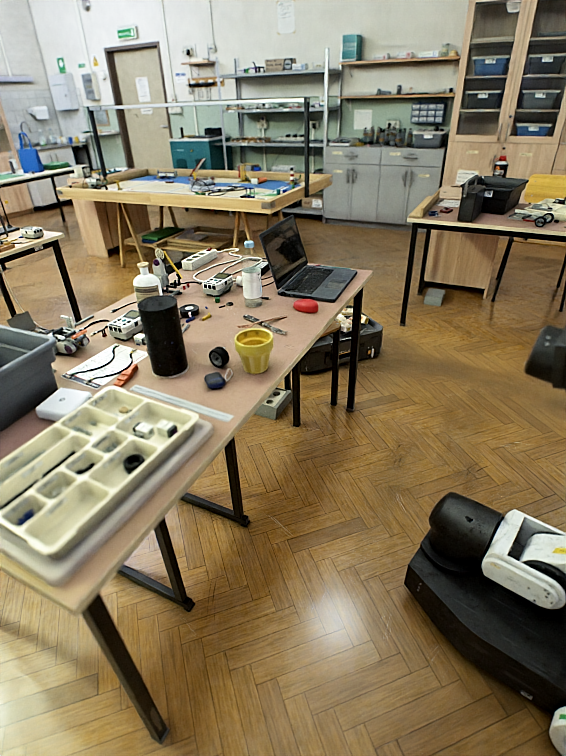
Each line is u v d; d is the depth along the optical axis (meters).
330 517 1.658
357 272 1.822
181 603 1.363
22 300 3.592
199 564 1.507
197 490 1.793
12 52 6.084
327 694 1.162
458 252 3.232
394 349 2.713
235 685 1.187
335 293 1.602
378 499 1.724
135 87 6.193
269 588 1.425
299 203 5.710
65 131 6.992
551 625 1.127
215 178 4.180
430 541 1.335
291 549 1.546
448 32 4.287
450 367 2.519
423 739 1.069
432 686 1.168
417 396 2.292
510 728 1.079
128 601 1.400
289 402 2.283
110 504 0.778
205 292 1.647
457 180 4.470
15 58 6.140
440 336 2.837
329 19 4.670
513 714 1.104
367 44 4.640
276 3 4.806
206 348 1.313
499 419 2.112
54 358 1.088
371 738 1.075
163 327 1.098
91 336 1.405
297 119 5.359
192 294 1.675
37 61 6.430
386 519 1.641
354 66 4.800
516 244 4.456
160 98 6.114
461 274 3.304
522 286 3.509
